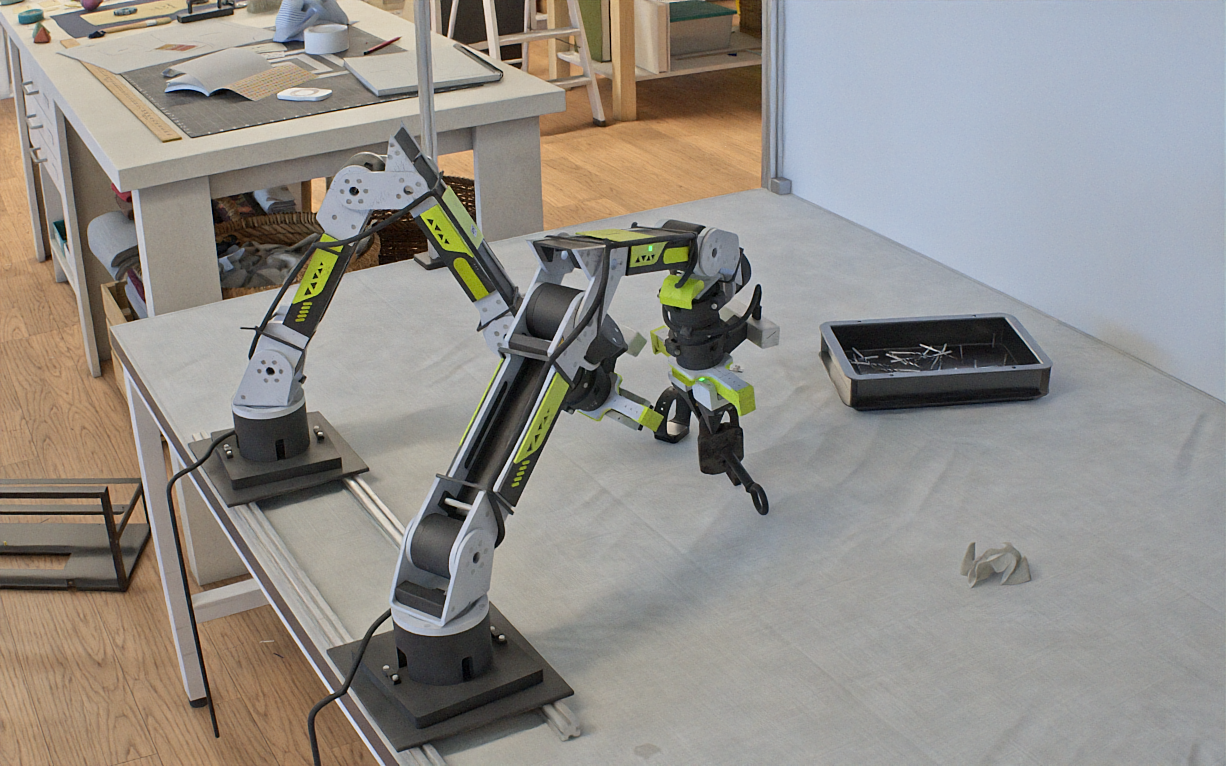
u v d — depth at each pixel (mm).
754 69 6917
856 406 2027
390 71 3111
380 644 1504
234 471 1841
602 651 1559
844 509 1810
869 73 2594
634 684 1505
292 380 1897
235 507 1830
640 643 1570
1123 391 2080
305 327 1794
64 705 2660
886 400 2039
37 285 4654
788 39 2779
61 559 3138
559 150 5776
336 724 2630
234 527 1806
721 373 1763
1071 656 1513
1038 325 2299
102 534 3212
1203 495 1803
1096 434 1964
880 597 1634
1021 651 1527
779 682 1500
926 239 2568
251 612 2960
